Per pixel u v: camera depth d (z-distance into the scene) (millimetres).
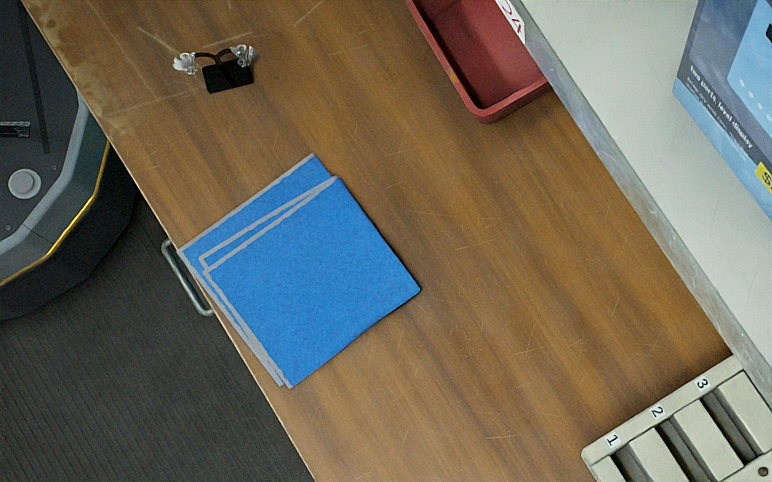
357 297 1026
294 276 1032
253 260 1036
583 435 997
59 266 1734
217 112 1071
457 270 1032
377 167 1054
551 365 1011
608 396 1003
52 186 1623
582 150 1050
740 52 413
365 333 1023
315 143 1061
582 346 1013
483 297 1026
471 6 1078
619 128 498
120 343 1836
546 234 1035
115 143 1068
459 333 1020
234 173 1059
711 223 488
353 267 1031
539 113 1059
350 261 1033
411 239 1039
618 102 500
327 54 1078
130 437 1803
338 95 1070
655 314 1016
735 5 395
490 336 1018
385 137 1060
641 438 944
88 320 1845
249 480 1783
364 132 1062
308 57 1078
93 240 1770
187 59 1022
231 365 1821
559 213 1039
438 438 1002
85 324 1843
